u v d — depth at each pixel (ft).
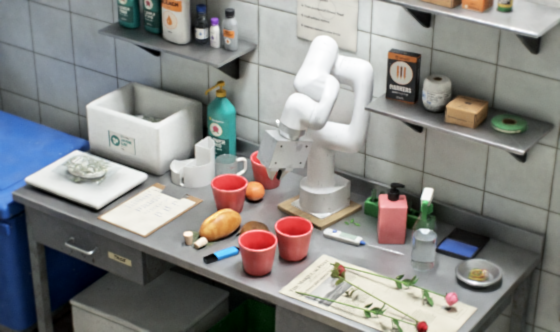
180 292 13.171
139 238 11.427
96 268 13.927
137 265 11.596
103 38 13.492
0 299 13.048
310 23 11.739
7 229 12.396
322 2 11.554
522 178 11.078
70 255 12.140
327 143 11.409
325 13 11.587
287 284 10.757
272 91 12.383
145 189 12.251
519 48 10.553
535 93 10.643
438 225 11.694
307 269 10.958
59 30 13.854
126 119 12.425
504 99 10.848
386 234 11.316
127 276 11.752
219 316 13.152
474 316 10.349
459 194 11.558
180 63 12.968
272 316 13.043
